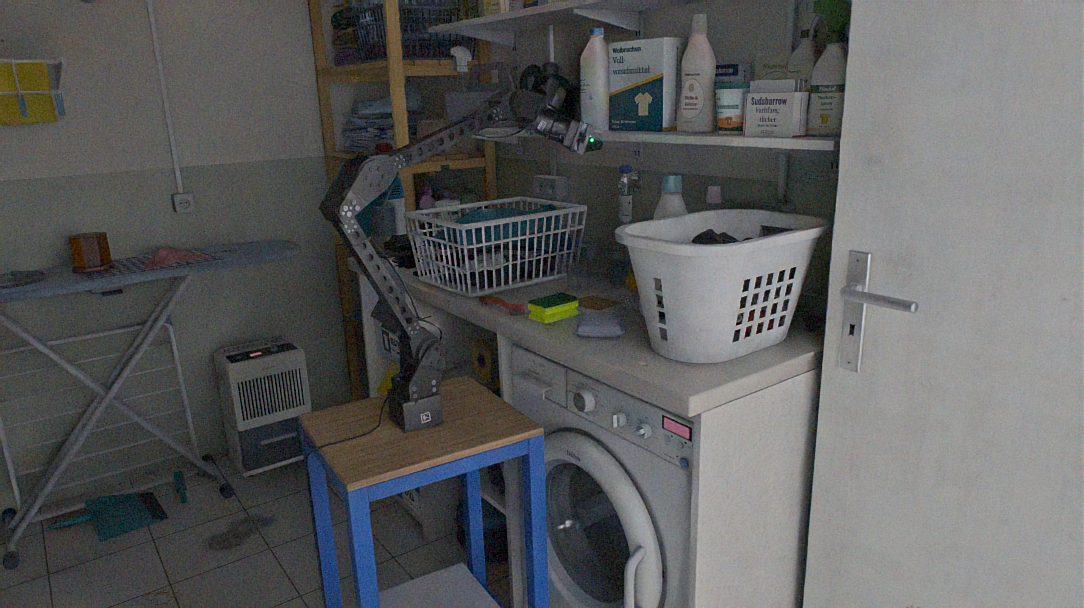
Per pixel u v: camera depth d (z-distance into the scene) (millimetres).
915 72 1156
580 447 1550
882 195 1236
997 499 1184
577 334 1555
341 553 2367
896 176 1211
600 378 1431
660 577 1453
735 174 1840
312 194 3061
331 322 3227
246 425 2786
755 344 1427
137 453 2873
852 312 1315
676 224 1540
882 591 1384
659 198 2070
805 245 1403
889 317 1268
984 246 1126
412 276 2142
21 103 2117
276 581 2240
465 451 1454
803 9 1606
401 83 2435
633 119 1842
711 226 1601
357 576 1394
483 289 1956
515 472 1883
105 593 2212
